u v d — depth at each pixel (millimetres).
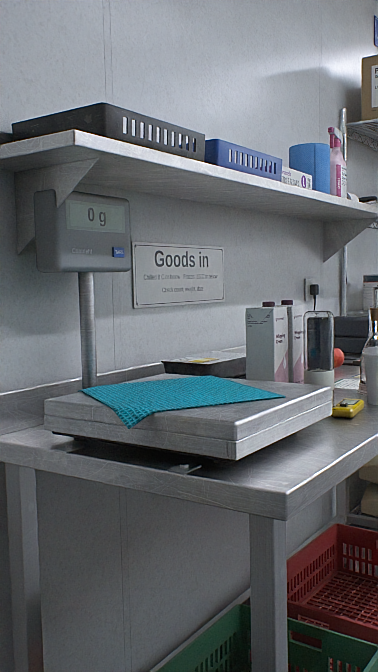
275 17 2122
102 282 1458
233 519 1977
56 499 1357
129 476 1000
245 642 1730
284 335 1380
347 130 2591
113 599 1518
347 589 2158
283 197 1722
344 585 2199
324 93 2473
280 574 906
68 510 1387
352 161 2738
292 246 2273
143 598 1613
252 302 2042
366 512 2717
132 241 1542
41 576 1327
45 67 1301
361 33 2788
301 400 1094
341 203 1944
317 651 1609
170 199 1665
